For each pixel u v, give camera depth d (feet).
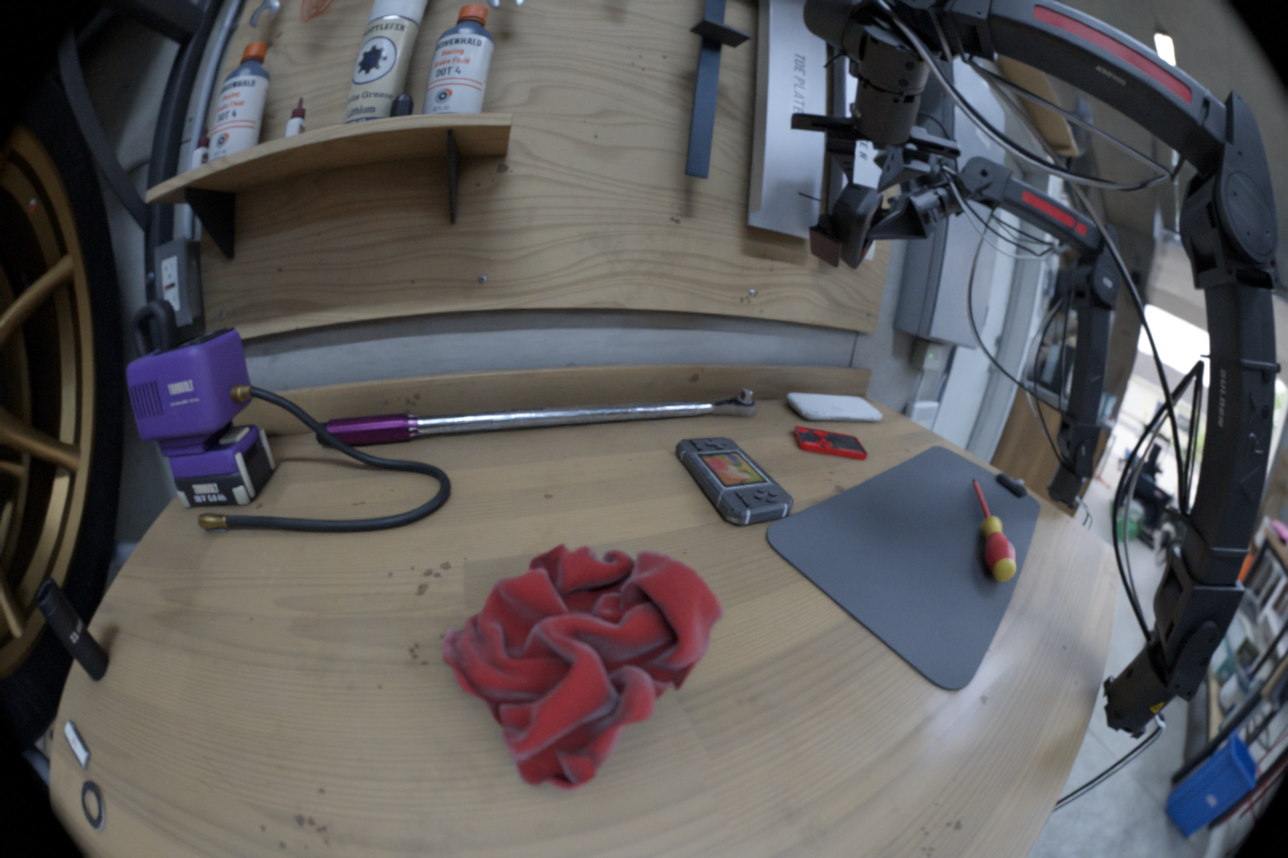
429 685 0.519
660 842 0.338
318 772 0.277
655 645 0.618
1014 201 1.051
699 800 0.407
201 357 0.541
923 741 0.455
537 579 0.680
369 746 0.367
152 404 0.446
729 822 0.370
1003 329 4.531
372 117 0.727
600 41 1.058
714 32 1.029
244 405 0.774
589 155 1.315
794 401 2.028
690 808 0.394
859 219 1.149
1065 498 1.265
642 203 1.496
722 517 1.127
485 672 0.500
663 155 1.423
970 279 1.563
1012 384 4.550
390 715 0.436
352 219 1.033
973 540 1.037
